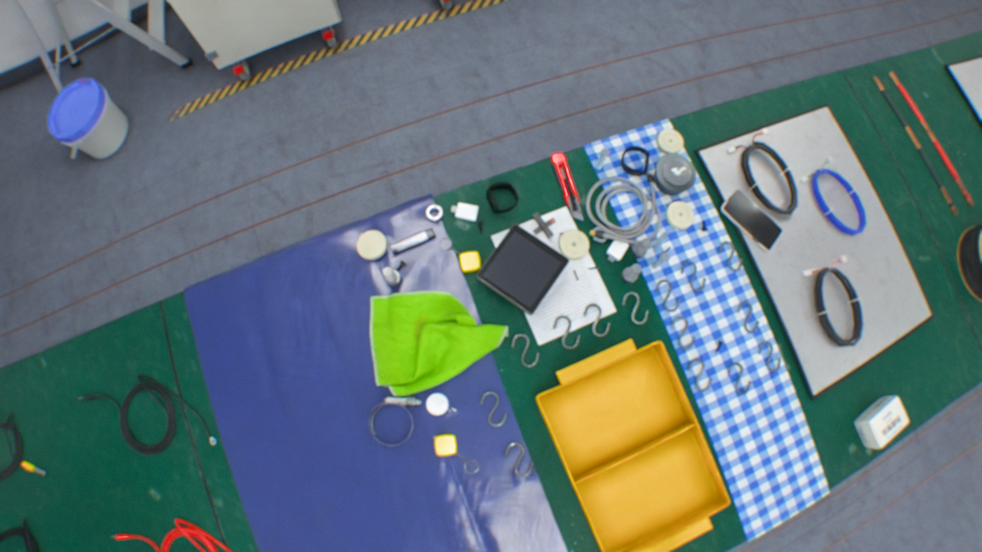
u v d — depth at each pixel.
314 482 0.906
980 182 1.094
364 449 0.927
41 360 0.953
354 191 1.921
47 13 1.868
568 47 2.101
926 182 1.089
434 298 1.002
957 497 1.599
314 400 0.948
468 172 1.943
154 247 1.859
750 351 0.978
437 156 1.960
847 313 0.989
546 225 1.036
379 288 1.005
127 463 0.902
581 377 0.923
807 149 1.091
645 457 0.923
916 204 1.072
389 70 2.064
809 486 0.903
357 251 1.025
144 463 0.904
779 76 2.091
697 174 1.078
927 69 1.189
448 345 0.965
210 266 1.840
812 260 1.019
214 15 1.613
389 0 2.168
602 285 1.013
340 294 1.004
